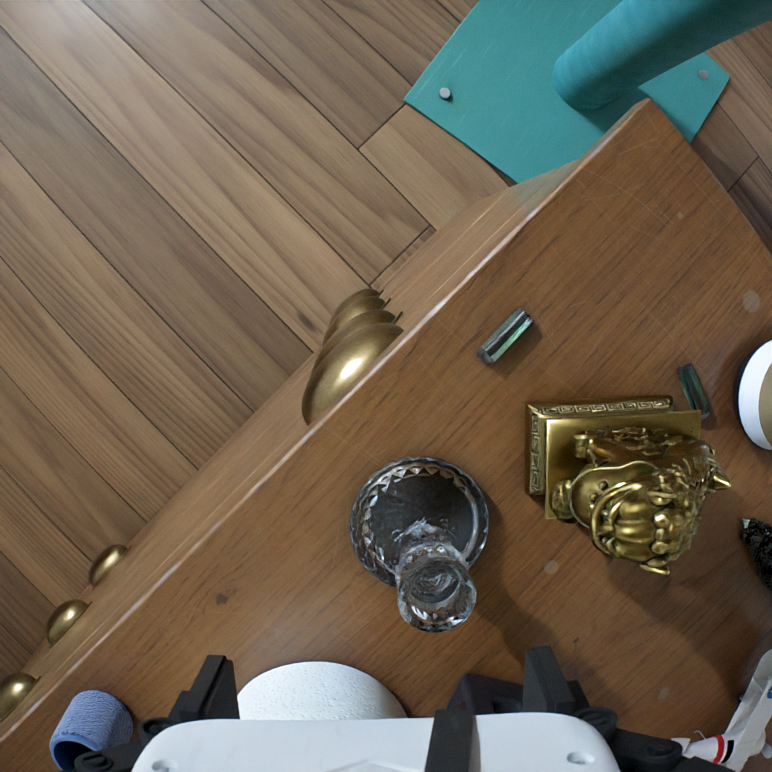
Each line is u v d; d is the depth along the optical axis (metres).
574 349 0.413
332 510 0.421
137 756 0.167
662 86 1.268
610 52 0.964
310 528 0.422
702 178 0.401
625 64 0.955
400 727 0.151
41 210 1.274
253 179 1.283
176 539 0.673
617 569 0.434
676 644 0.444
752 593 0.442
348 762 0.137
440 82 1.257
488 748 0.140
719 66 1.263
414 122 1.278
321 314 1.322
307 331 1.326
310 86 1.262
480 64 1.254
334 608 0.430
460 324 0.408
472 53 1.250
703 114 1.277
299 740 0.146
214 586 0.426
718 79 1.267
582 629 0.439
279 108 1.266
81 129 1.255
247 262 1.304
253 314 1.318
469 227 0.792
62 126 1.252
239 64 1.251
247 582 0.426
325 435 0.415
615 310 0.410
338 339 0.638
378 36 1.252
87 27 1.224
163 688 0.435
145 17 1.227
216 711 0.192
